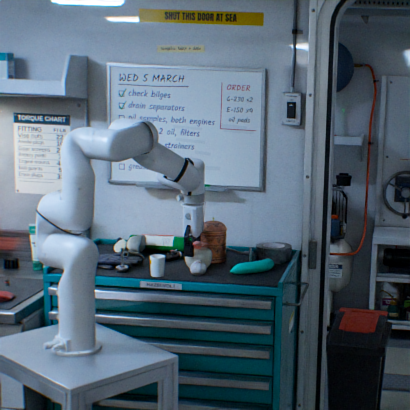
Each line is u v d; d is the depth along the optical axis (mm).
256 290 2422
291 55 2752
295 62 2748
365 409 3593
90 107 2850
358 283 5390
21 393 2431
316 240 2850
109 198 2900
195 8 2756
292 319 2708
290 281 2605
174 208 2884
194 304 2454
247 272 2541
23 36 2829
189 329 2469
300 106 2744
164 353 2171
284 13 2731
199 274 2505
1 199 2920
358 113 5199
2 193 2916
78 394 1934
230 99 2789
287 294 2540
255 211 2857
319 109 2770
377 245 5297
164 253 2792
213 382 2455
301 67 2756
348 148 5243
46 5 2803
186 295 2424
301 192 2830
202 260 2558
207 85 2789
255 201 2851
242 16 2744
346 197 5265
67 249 2086
